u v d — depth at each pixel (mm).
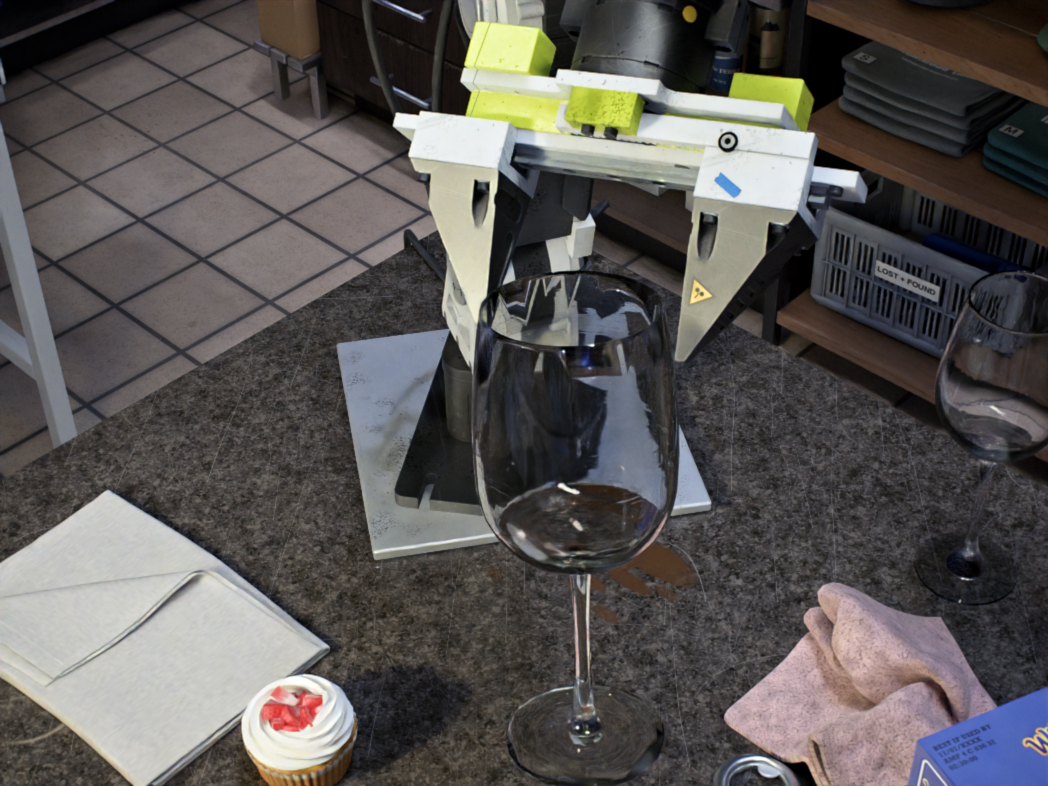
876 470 1171
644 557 1108
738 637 1053
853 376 2883
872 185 3000
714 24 670
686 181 665
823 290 2845
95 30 3888
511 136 687
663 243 3125
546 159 692
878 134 2603
